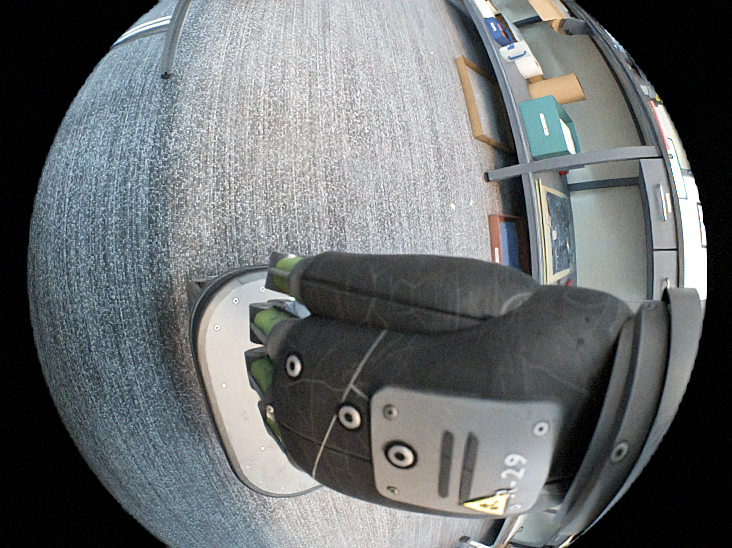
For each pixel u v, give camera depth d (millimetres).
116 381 391
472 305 57
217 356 325
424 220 895
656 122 403
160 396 452
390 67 828
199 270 522
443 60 1017
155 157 451
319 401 67
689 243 674
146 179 444
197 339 313
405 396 55
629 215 1060
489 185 1147
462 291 59
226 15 483
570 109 1213
